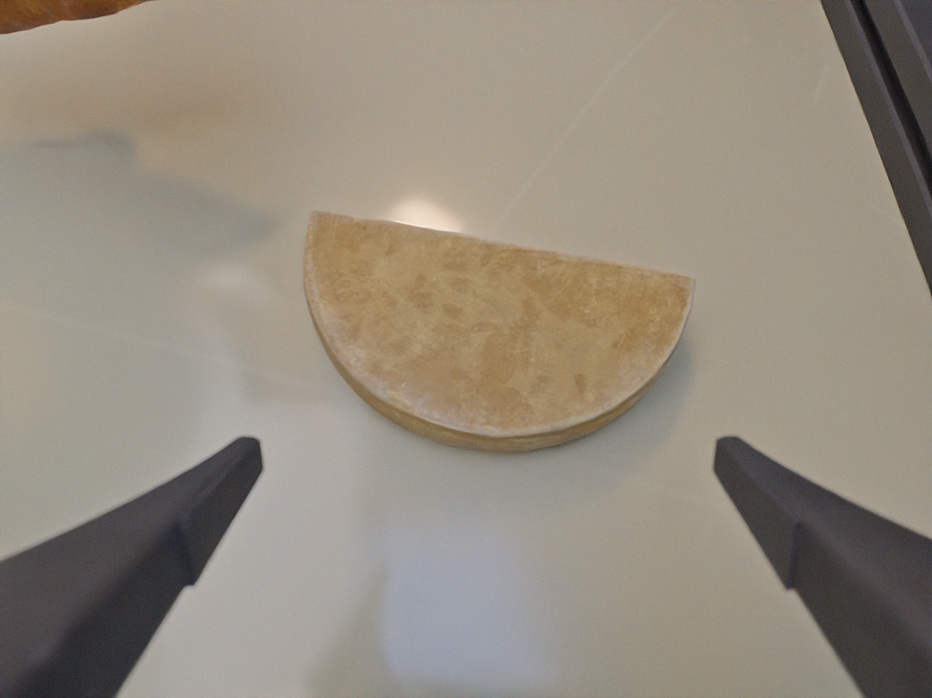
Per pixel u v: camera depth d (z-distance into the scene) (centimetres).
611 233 26.0
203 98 29.4
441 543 21.1
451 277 21.8
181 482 10.3
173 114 29.0
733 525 21.2
